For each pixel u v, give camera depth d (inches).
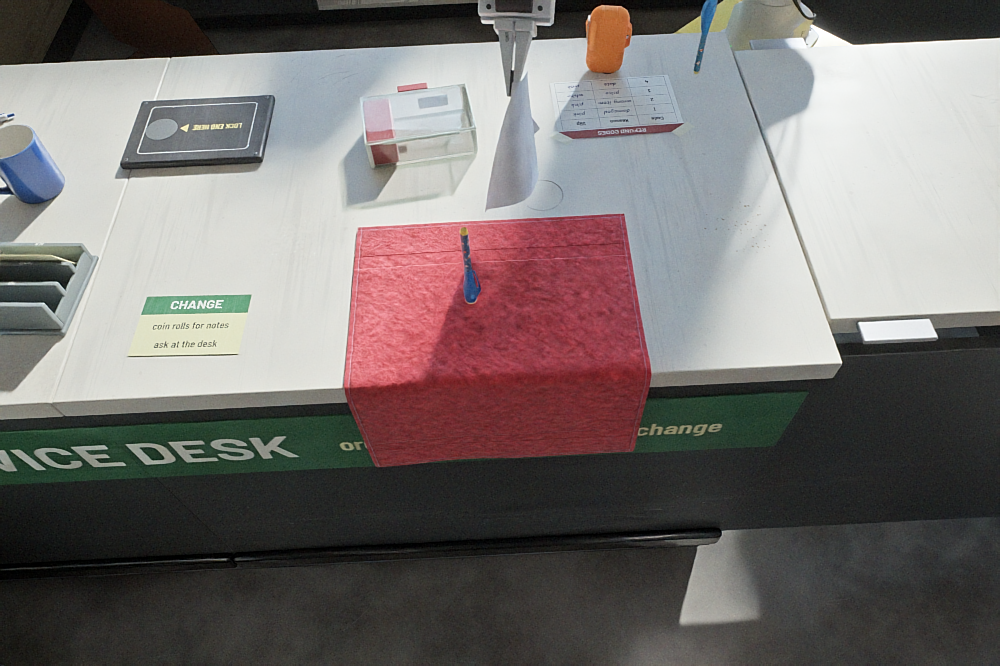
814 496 58.92
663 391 41.62
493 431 41.63
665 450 47.82
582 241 42.51
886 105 48.77
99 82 52.08
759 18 58.17
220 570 68.67
